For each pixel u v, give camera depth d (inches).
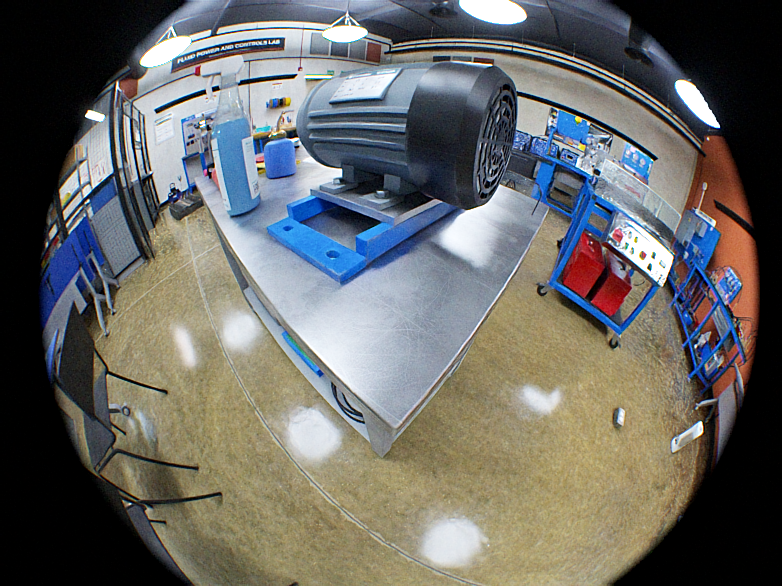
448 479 26.99
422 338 6.43
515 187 19.49
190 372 33.15
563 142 150.30
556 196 166.02
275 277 7.78
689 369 33.82
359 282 7.92
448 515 22.31
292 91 151.06
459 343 6.37
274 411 32.41
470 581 11.69
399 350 6.08
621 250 31.32
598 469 23.11
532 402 36.70
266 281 7.59
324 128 8.04
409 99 5.77
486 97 4.56
